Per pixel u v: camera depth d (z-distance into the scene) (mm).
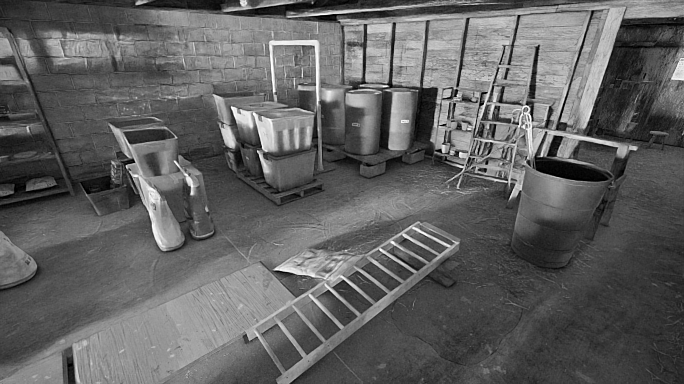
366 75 6462
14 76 3486
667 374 1948
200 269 2810
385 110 5038
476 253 3077
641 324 2302
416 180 4767
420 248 2819
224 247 3121
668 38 6287
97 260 2909
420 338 2168
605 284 2692
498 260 2981
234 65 5391
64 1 3833
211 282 2647
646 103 6458
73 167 4419
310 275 2514
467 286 2649
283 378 1803
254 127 4130
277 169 3874
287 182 4048
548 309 2425
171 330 2190
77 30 3989
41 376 1876
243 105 4382
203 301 2442
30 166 4123
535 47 3986
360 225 3539
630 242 3289
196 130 5337
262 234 3345
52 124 4130
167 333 2167
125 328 2201
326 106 5172
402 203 4054
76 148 4371
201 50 4985
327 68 6661
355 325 2099
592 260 2999
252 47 5491
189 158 5409
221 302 2435
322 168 5028
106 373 1898
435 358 2030
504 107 4589
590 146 6577
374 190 4414
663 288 2655
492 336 2190
